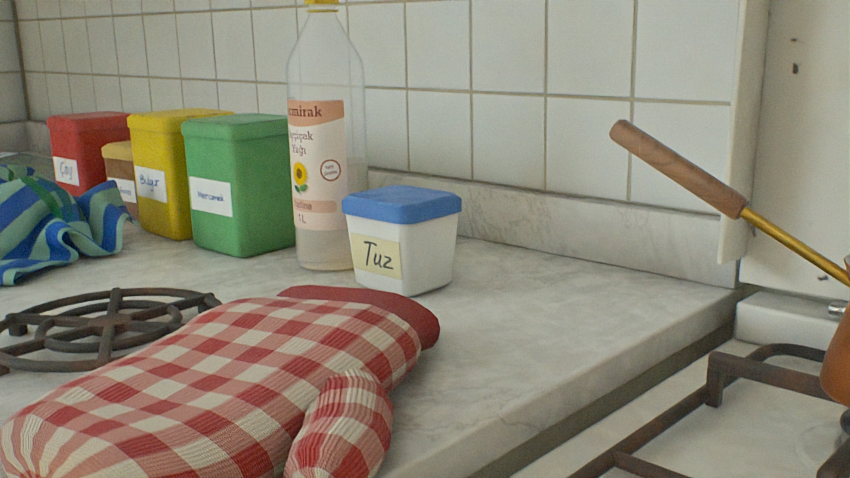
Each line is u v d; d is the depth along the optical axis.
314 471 0.408
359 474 0.416
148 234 1.011
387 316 0.570
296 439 0.431
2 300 0.770
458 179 0.979
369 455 0.427
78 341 0.663
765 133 0.687
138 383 0.485
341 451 0.414
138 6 1.385
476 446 0.509
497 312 0.709
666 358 0.677
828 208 0.662
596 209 0.838
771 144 0.685
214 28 1.250
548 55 0.860
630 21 0.791
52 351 0.643
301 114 0.801
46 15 1.621
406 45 0.994
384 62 1.023
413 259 0.737
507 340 0.646
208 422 0.436
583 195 0.866
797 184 0.675
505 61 0.899
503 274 0.817
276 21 1.148
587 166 0.854
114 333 0.639
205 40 1.272
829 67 0.647
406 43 0.993
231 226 0.886
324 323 0.545
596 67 0.825
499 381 0.572
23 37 1.710
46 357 0.632
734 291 0.756
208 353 0.522
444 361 0.608
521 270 0.829
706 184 0.557
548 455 0.538
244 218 0.880
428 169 1.007
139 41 1.404
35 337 0.630
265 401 0.460
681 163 0.568
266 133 0.882
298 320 0.553
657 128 0.794
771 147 0.685
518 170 0.915
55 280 0.830
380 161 1.061
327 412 0.446
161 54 1.366
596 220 0.840
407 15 0.982
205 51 1.278
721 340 0.770
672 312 0.700
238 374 0.491
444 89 0.967
